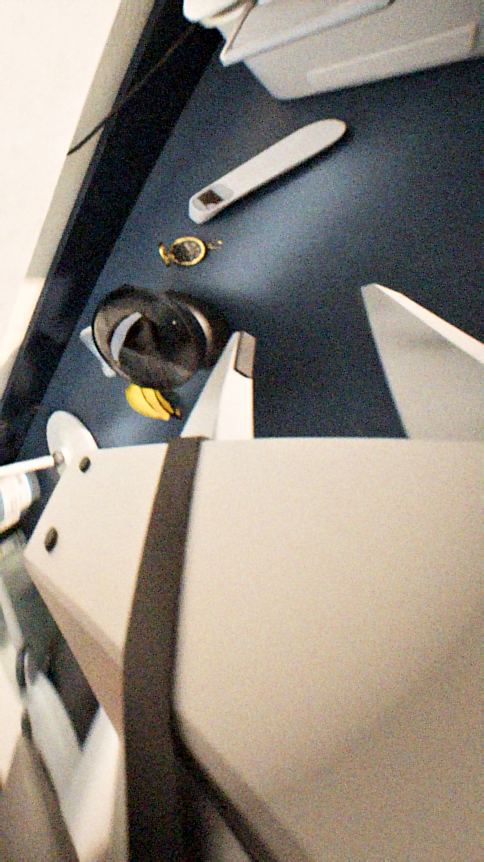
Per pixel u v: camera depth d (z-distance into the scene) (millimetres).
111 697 66
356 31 241
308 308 321
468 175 264
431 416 63
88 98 374
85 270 540
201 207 375
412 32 241
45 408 700
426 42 246
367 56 265
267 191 353
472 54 261
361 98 307
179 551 50
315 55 268
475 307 258
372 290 101
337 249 308
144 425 480
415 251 276
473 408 60
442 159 272
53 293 527
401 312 86
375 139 297
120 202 487
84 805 167
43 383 697
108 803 166
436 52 257
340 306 305
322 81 299
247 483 50
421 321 80
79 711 621
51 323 577
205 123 418
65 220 469
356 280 298
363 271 295
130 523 64
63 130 58
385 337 83
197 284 412
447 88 275
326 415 313
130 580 55
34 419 771
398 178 285
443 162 271
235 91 391
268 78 306
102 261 553
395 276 282
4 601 400
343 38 248
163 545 53
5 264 69
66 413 636
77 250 497
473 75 269
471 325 259
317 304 316
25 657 366
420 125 281
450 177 268
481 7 222
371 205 294
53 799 51
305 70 287
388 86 296
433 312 269
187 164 434
